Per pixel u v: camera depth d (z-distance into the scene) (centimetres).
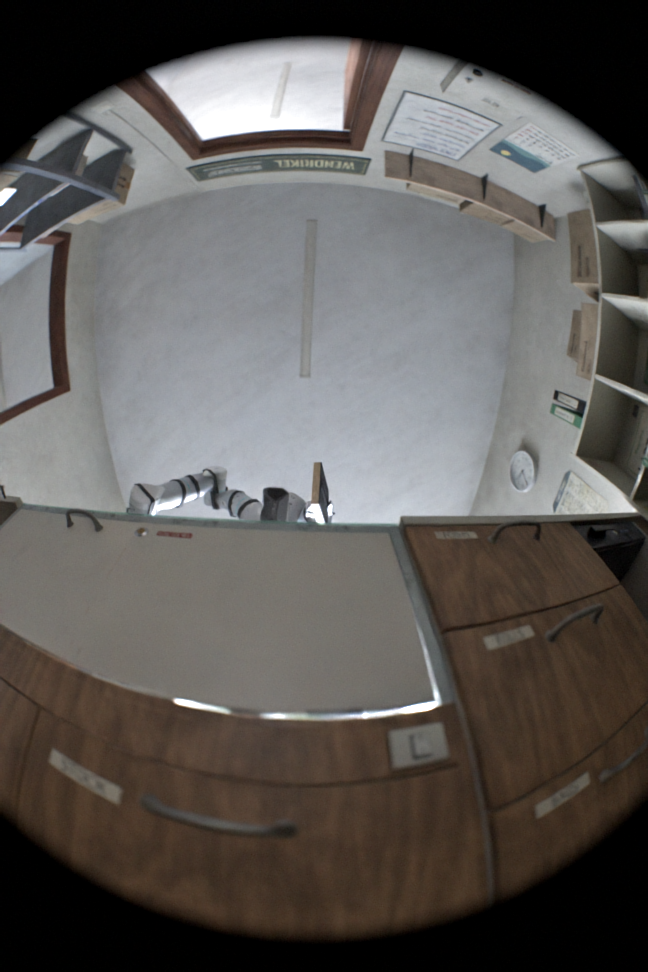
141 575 41.0
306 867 8.5
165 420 215.3
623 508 89.8
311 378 204.0
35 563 37.5
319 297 174.2
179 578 41.7
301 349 189.4
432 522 54.8
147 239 137.8
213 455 232.2
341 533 54.1
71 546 43.7
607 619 29.2
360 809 14.6
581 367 88.4
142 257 145.6
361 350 193.8
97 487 207.9
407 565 47.3
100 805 9.1
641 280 43.0
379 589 42.4
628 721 12.2
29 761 8.5
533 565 43.4
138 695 24.1
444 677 29.1
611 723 13.6
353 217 141.5
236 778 18.0
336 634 35.3
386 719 24.9
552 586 38.4
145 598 37.2
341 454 234.1
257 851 9.8
